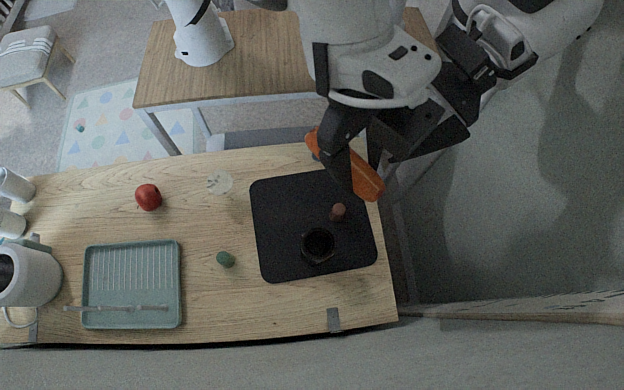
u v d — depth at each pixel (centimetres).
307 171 74.6
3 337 58.2
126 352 56.8
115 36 217.6
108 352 56.1
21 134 184.1
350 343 51.2
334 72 26.4
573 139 51.0
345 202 71.5
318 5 21.9
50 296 59.2
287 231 68.9
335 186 72.9
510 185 72.4
